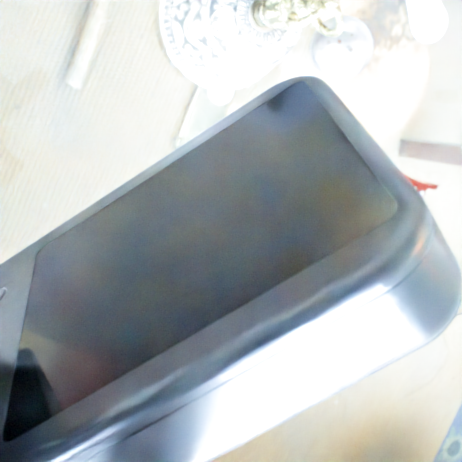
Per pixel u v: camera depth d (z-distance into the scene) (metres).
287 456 1.471
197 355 0.078
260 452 1.437
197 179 0.112
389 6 0.446
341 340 0.077
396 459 1.619
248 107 0.121
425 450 1.654
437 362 1.588
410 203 0.077
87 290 0.106
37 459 0.082
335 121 0.099
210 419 0.082
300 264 0.080
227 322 0.079
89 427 0.080
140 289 0.097
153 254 0.102
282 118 0.110
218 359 0.077
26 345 0.104
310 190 0.090
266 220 0.091
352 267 0.074
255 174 0.102
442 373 1.606
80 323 0.099
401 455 1.623
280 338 0.075
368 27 0.444
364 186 0.084
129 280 0.100
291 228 0.086
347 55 0.398
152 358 0.083
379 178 0.083
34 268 0.124
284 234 0.086
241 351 0.076
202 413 0.081
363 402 1.524
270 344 0.076
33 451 0.083
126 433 0.080
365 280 0.073
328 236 0.081
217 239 0.094
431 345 1.565
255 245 0.088
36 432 0.085
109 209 0.124
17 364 0.101
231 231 0.094
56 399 0.088
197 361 0.078
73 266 0.115
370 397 1.528
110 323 0.094
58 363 0.095
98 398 0.083
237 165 0.107
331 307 0.074
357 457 1.562
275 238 0.087
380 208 0.079
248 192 0.099
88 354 0.092
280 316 0.075
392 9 0.448
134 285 0.098
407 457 1.634
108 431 0.080
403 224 0.074
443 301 0.079
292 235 0.085
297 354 0.077
